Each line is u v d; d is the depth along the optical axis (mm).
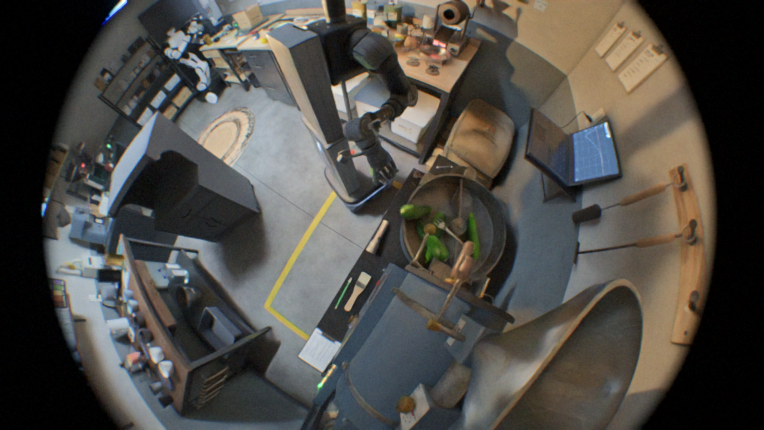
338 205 1514
